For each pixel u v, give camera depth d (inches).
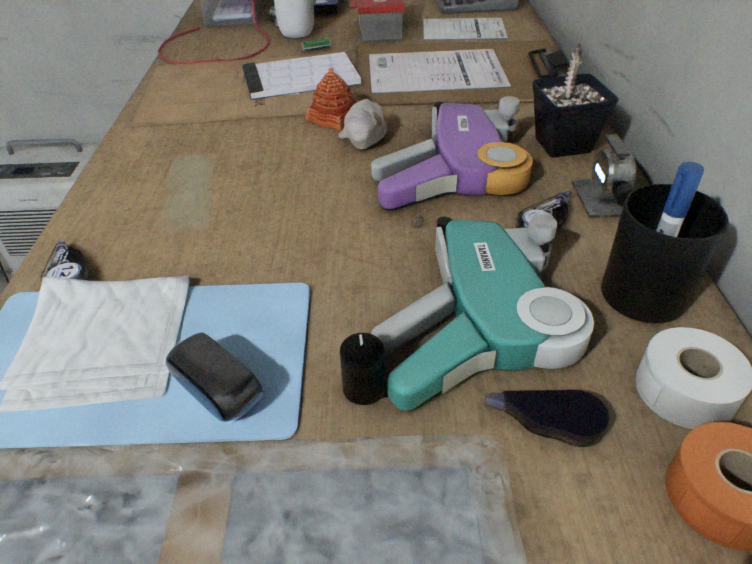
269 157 29.98
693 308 21.18
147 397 18.75
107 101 61.13
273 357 19.92
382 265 23.48
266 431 17.77
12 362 19.99
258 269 23.54
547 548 15.08
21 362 19.88
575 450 17.12
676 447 17.09
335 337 20.70
